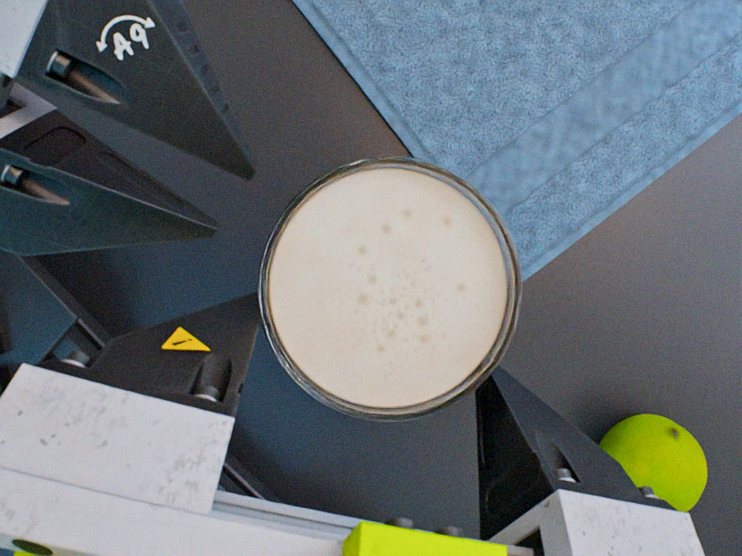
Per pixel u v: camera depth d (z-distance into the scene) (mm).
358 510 359
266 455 355
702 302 336
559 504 115
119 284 340
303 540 87
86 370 98
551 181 324
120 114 124
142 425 92
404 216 155
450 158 323
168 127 131
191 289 340
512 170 323
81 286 341
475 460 353
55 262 339
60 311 296
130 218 145
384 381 156
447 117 319
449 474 354
